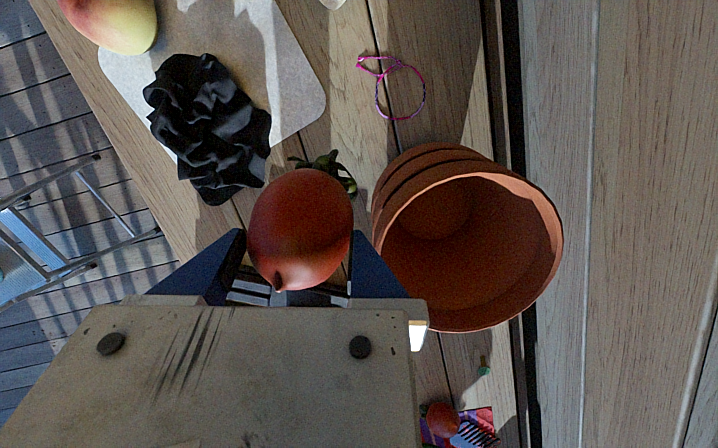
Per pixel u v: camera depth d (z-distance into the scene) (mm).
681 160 198
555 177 350
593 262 316
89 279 1546
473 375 564
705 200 189
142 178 416
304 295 437
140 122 387
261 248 137
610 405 348
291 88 368
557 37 289
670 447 269
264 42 349
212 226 445
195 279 127
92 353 80
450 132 390
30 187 1072
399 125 387
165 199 428
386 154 402
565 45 281
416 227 342
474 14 340
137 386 74
